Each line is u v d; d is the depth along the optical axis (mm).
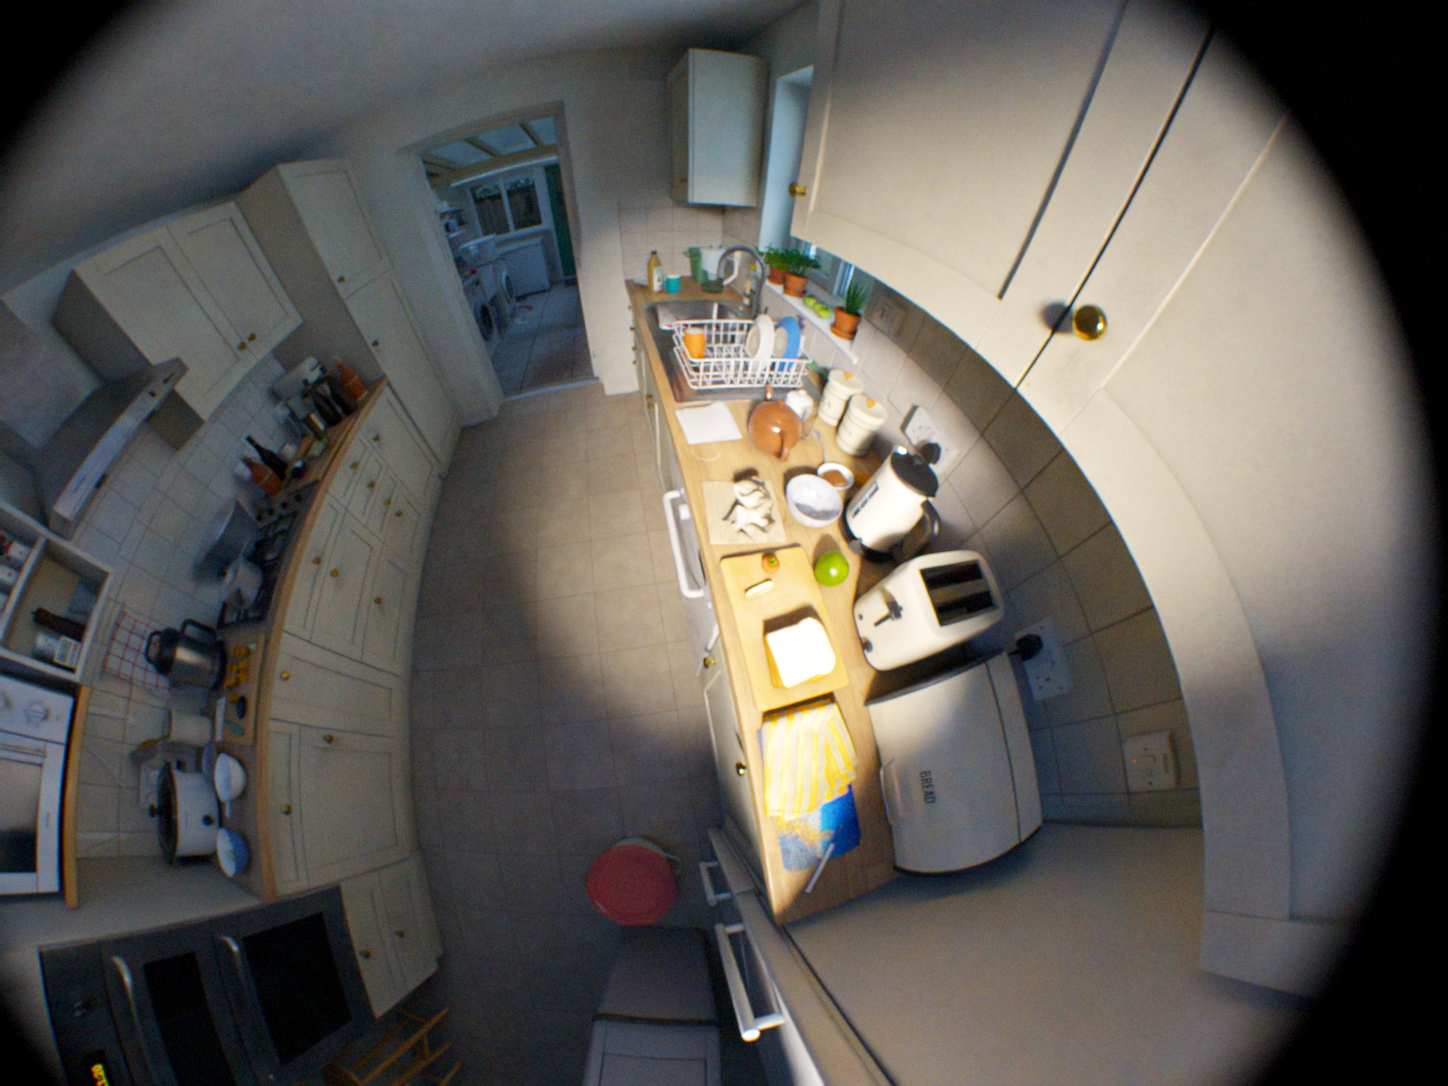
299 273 581
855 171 236
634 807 1227
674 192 1017
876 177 213
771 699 551
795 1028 156
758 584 647
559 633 1576
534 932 933
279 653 658
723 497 759
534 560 1754
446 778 1253
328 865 544
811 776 474
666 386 969
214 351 383
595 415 2269
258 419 818
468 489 2012
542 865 1096
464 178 1524
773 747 503
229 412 638
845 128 187
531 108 569
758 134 600
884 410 721
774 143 606
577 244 1487
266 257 422
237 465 725
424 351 1595
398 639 1356
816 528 723
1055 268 91
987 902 213
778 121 511
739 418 892
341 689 923
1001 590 490
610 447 2107
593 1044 333
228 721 459
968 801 325
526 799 1234
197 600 548
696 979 613
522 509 1909
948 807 344
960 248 179
